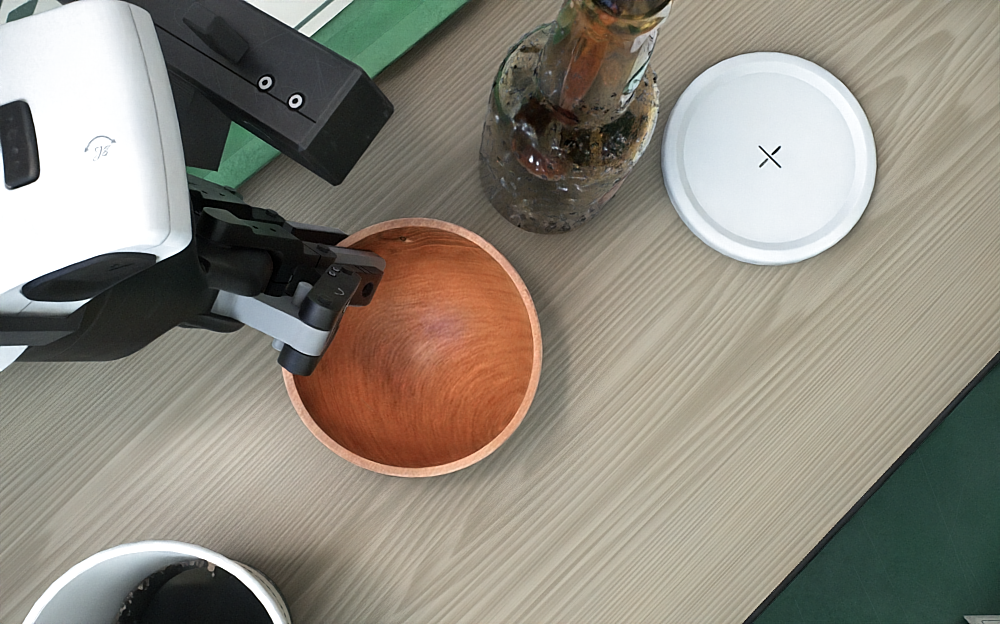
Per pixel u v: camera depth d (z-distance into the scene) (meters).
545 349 0.549
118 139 0.301
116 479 0.532
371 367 0.533
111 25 0.307
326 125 0.359
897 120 0.571
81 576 0.402
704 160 0.559
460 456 0.497
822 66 0.573
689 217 0.553
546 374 0.547
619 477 0.543
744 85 0.565
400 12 0.554
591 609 0.535
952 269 0.563
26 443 0.532
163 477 0.533
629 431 0.546
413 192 0.555
